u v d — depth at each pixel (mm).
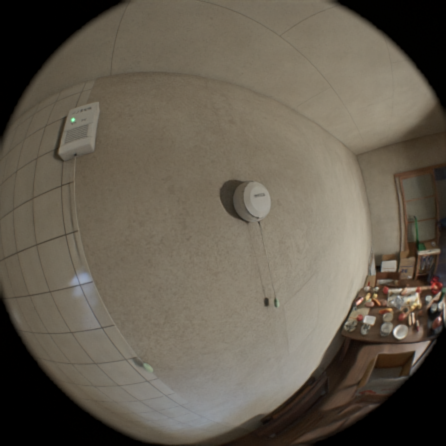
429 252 698
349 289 919
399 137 966
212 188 345
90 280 182
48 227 137
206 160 345
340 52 187
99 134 209
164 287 261
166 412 138
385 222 1831
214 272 322
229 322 323
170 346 237
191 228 308
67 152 148
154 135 280
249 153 423
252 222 395
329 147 926
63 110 131
